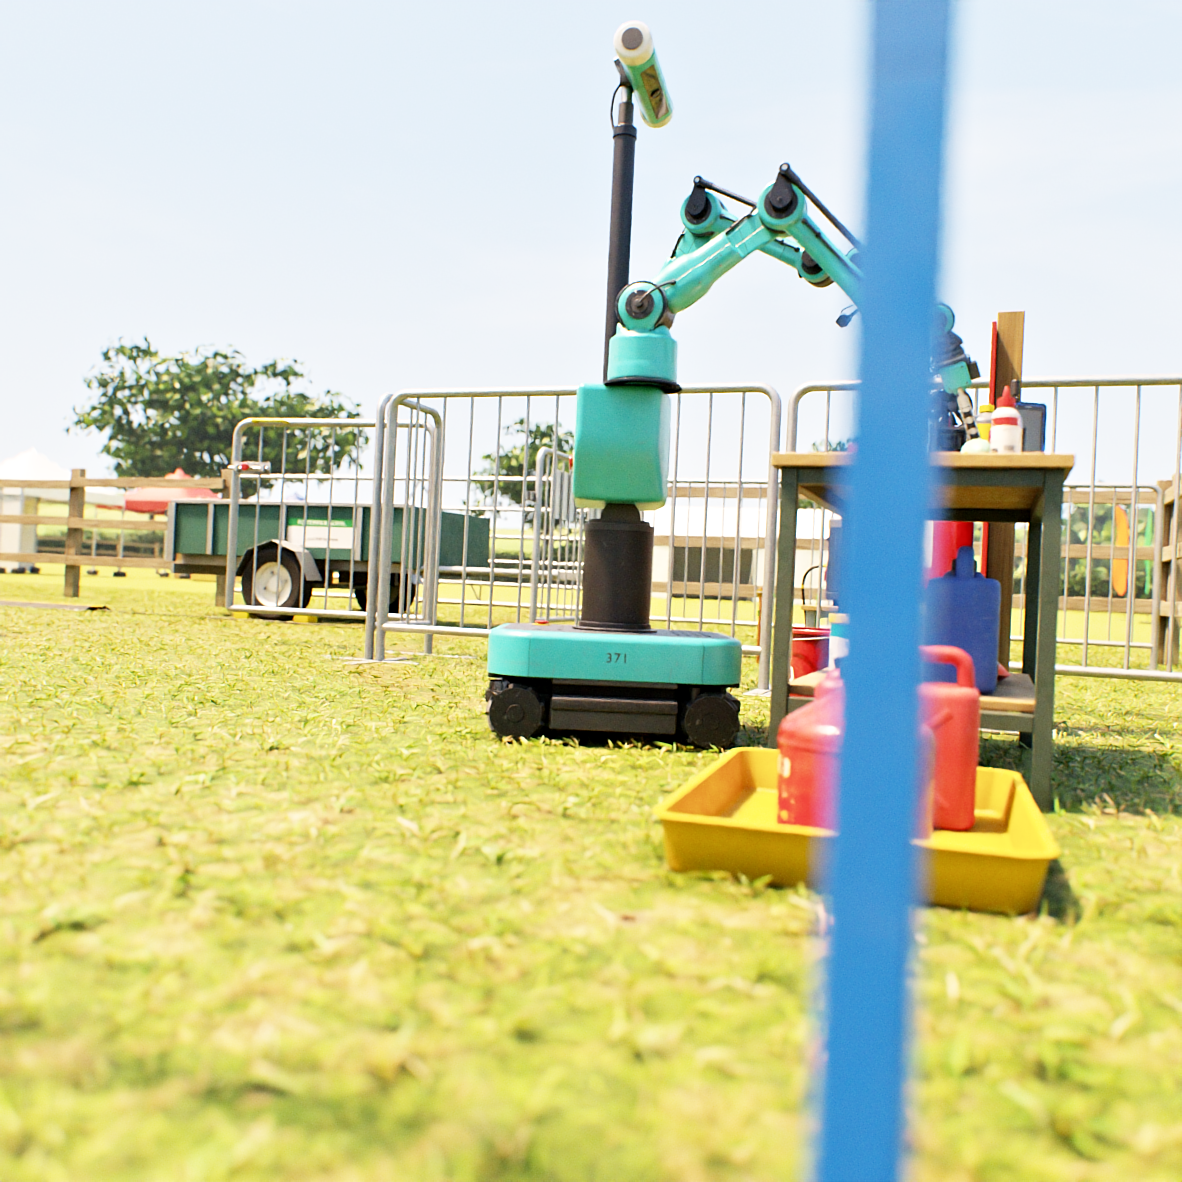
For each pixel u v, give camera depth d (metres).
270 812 1.527
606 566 2.437
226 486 9.422
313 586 7.618
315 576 7.188
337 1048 0.777
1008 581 2.919
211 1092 0.703
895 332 0.342
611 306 2.493
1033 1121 0.697
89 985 0.872
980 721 1.823
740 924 1.070
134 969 0.911
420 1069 0.750
